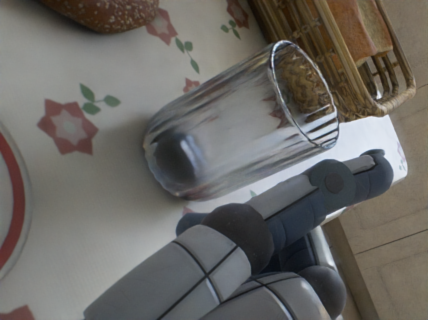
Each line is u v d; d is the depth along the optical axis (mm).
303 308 139
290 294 139
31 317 220
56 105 267
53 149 257
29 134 248
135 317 120
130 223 282
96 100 290
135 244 280
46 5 279
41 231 237
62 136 264
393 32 622
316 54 471
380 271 1901
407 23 1715
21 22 265
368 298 2005
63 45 284
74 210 255
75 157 266
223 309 129
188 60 376
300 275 151
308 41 468
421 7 1692
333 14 495
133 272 131
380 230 1866
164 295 124
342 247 2007
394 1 1717
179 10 388
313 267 154
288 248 168
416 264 1844
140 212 290
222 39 426
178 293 125
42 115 258
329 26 450
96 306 123
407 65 628
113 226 272
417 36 1711
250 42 464
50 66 272
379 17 530
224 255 137
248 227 146
